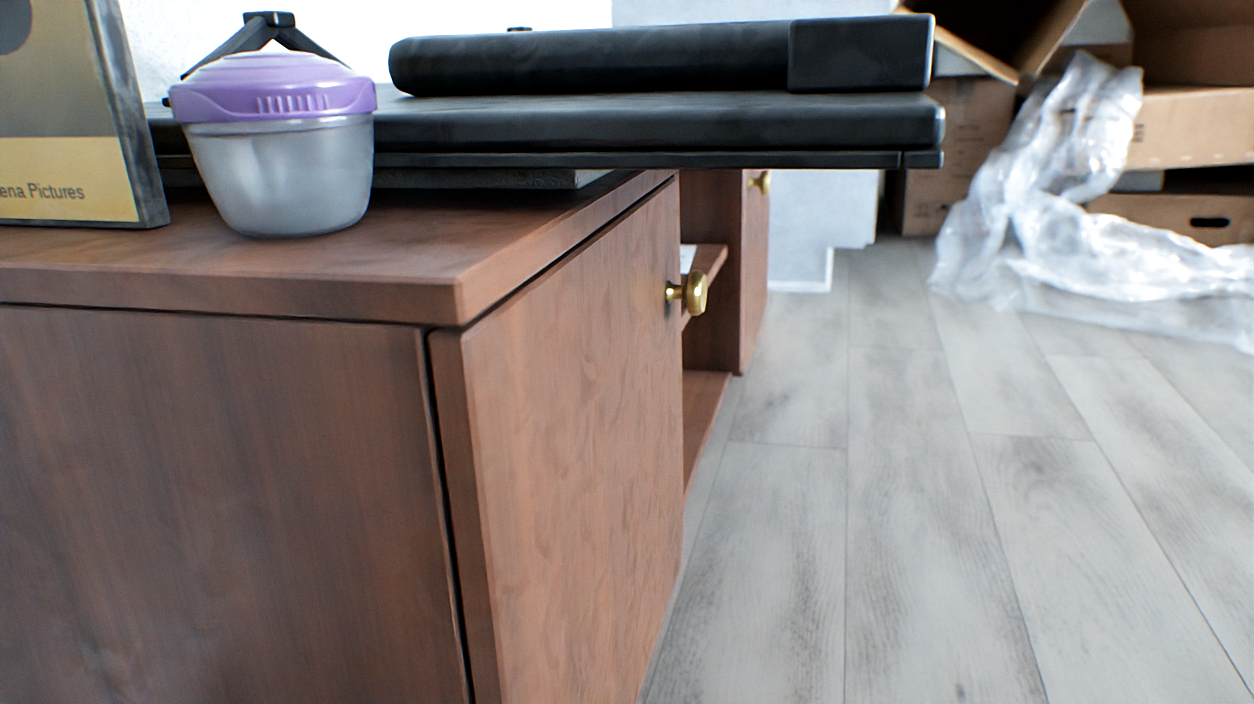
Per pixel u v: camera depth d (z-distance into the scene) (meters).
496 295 0.300
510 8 1.349
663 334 0.600
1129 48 2.644
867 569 0.937
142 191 0.364
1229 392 1.361
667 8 1.868
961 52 1.965
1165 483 1.093
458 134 0.374
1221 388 1.378
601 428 0.452
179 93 0.309
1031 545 0.970
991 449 1.201
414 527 0.312
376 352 0.288
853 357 1.574
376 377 0.292
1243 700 0.734
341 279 0.281
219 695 0.377
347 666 0.349
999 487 1.098
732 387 1.455
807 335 1.703
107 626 0.379
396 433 0.299
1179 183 2.280
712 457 1.207
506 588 0.328
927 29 0.392
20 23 0.348
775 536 1.007
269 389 0.306
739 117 0.341
